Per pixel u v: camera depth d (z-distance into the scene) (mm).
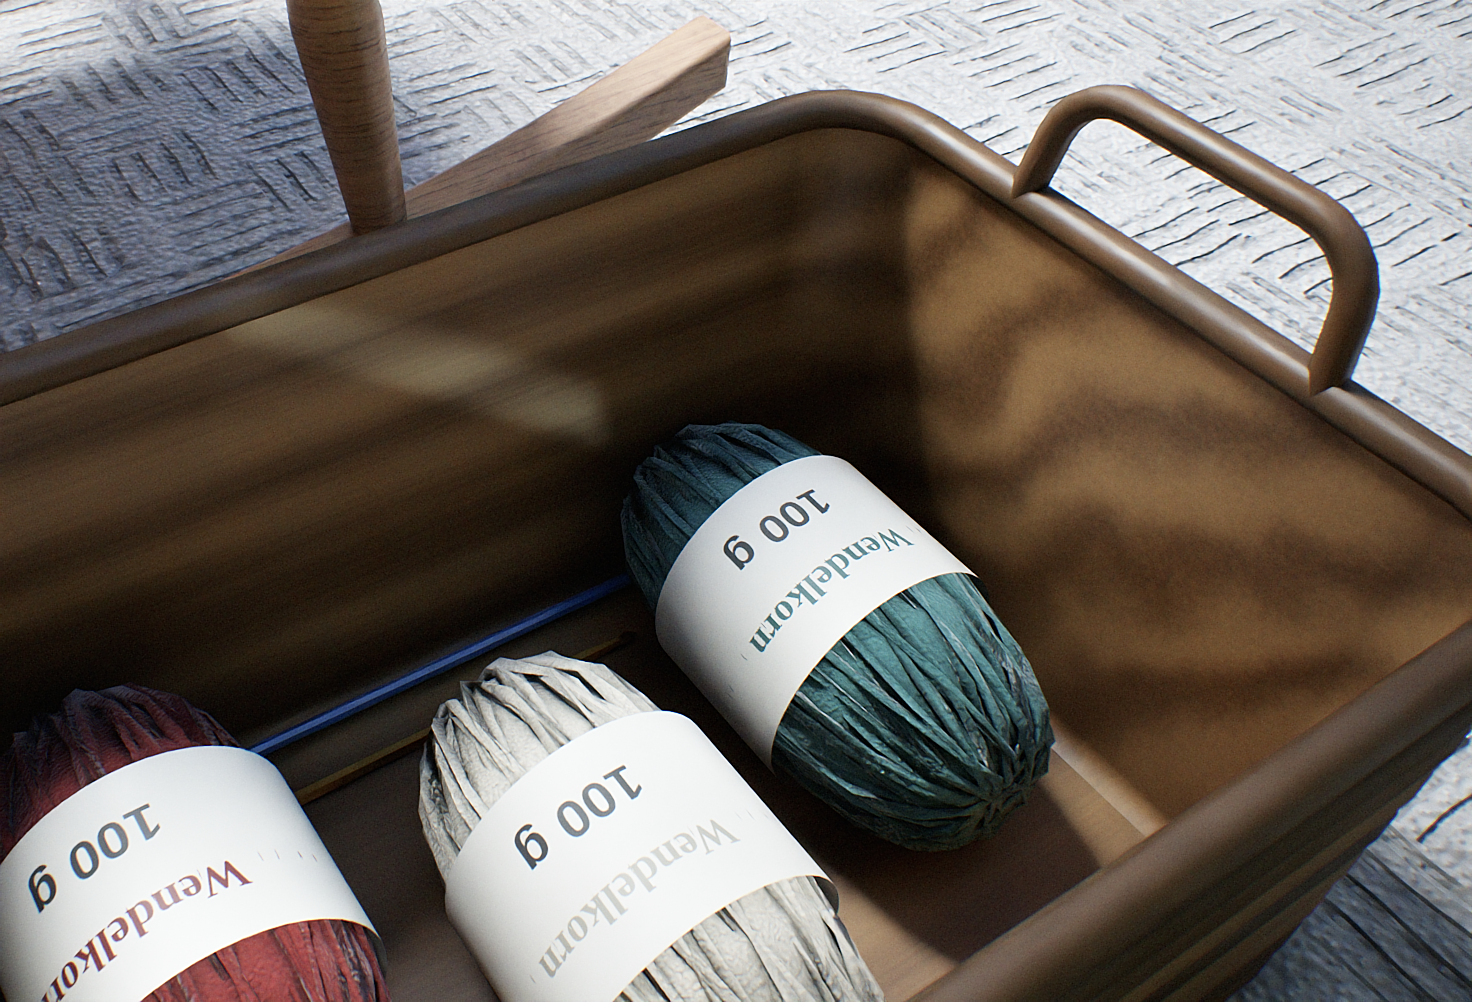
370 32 546
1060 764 478
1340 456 377
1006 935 266
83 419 384
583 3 867
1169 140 395
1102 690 466
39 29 829
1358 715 299
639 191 450
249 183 721
